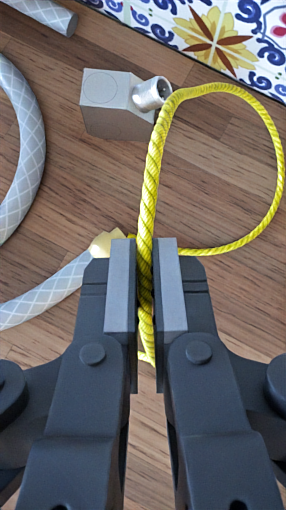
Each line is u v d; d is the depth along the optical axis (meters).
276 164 0.278
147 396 0.254
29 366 0.255
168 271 0.104
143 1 0.259
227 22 0.241
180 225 0.270
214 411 0.073
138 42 0.288
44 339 0.258
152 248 0.113
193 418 0.072
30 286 0.262
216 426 0.071
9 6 0.289
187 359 0.082
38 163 0.260
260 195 0.275
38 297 0.246
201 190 0.274
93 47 0.286
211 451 0.062
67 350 0.084
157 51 0.287
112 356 0.082
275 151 0.279
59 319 0.260
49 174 0.273
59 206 0.270
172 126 0.280
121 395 0.077
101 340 0.086
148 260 0.113
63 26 0.274
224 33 0.250
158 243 0.114
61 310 0.260
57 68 0.283
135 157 0.276
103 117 0.248
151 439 0.251
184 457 0.063
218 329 0.261
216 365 0.080
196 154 0.277
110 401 0.074
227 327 0.262
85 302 0.102
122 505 0.081
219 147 0.278
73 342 0.085
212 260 0.267
